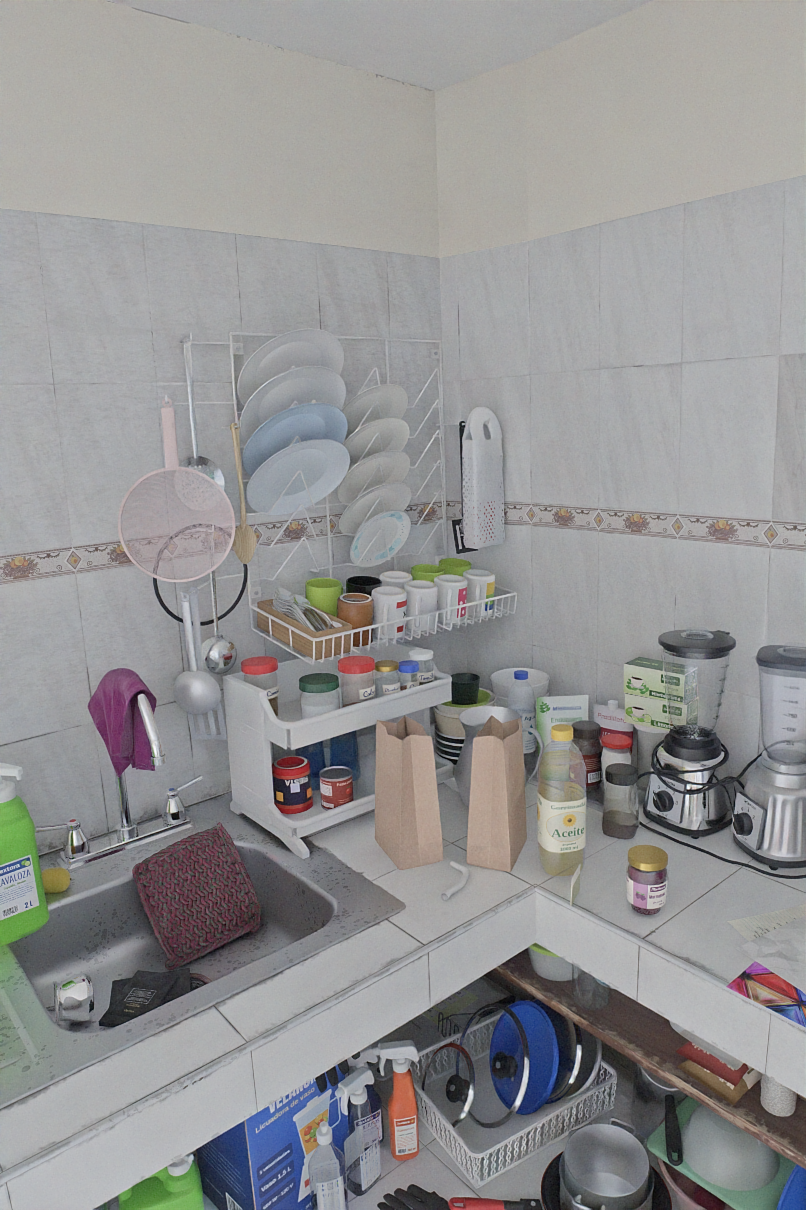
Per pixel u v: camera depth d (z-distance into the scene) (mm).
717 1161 1618
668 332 1634
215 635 1696
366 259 1892
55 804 1605
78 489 1551
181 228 1605
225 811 1749
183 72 1561
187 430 1674
